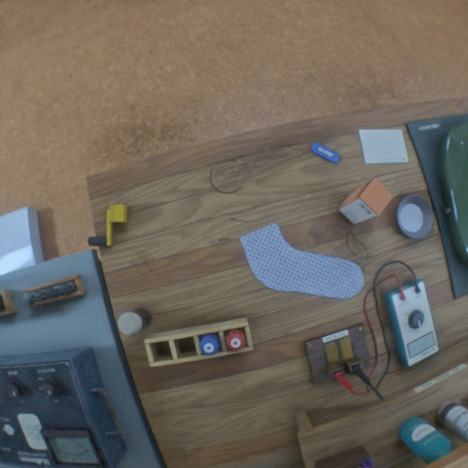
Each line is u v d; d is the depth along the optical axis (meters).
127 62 1.643
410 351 0.591
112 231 0.648
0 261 1.457
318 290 0.638
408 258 0.645
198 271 0.645
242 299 0.640
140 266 0.647
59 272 0.685
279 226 0.652
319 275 0.640
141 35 1.660
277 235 0.648
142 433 0.652
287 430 0.614
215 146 0.667
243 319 0.608
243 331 0.627
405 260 0.645
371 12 1.678
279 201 0.657
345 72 1.632
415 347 0.592
